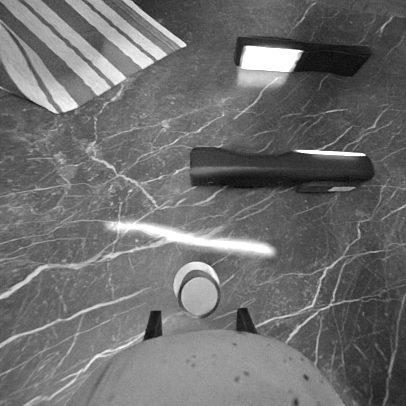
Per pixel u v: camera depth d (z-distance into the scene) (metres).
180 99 0.198
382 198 0.190
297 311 0.150
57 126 0.175
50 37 0.203
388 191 0.193
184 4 0.249
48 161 0.164
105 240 0.151
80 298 0.136
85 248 0.147
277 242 0.165
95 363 0.126
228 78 0.214
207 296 0.087
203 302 0.087
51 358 0.124
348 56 0.216
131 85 0.198
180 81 0.205
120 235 0.153
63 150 0.169
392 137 0.216
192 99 0.199
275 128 0.199
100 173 0.166
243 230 0.165
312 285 0.157
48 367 0.123
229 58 0.225
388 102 0.234
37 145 0.167
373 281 0.163
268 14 0.262
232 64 0.222
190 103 0.198
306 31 0.259
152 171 0.172
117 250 0.149
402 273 0.168
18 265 0.138
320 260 0.164
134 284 0.144
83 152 0.170
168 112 0.192
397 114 0.229
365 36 0.270
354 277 0.162
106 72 0.197
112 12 0.226
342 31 0.268
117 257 0.148
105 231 0.153
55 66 0.192
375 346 0.148
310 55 0.210
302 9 0.274
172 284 0.147
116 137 0.178
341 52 0.213
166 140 0.182
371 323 0.152
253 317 0.145
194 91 0.203
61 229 0.149
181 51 0.220
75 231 0.150
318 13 0.275
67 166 0.165
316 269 0.161
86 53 0.202
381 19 0.285
